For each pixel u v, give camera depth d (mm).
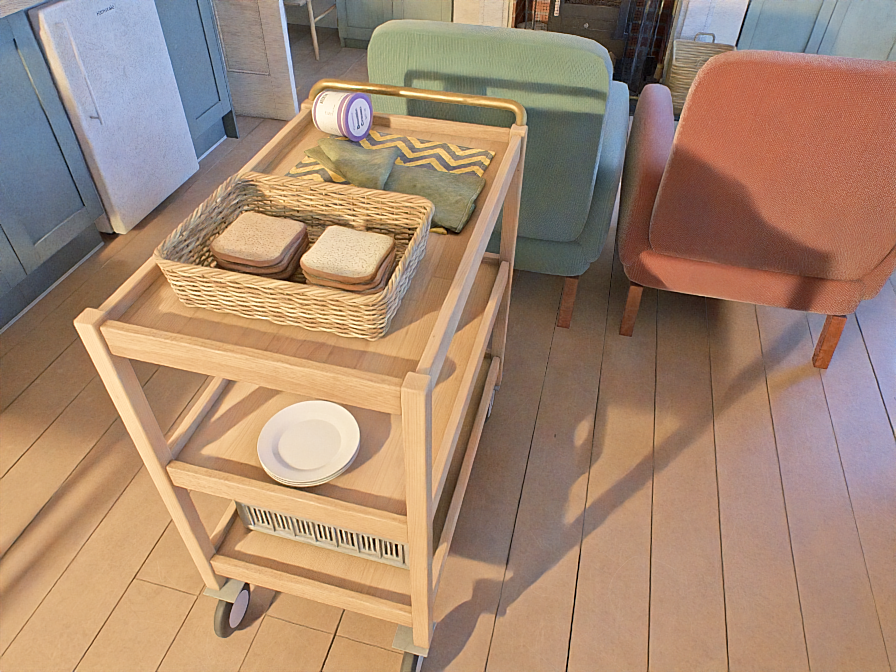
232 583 1343
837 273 1844
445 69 1607
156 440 1016
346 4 3949
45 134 2082
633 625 1437
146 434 989
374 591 1242
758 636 1423
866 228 1680
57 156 2144
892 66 1401
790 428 1861
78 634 1409
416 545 994
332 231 944
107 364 883
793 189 1623
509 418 1877
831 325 1977
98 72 2201
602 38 3590
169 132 2620
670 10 3708
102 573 1512
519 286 2337
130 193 2462
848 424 1875
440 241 1037
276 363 799
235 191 1124
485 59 1567
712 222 1775
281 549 1304
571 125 1642
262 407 1178
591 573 1527
